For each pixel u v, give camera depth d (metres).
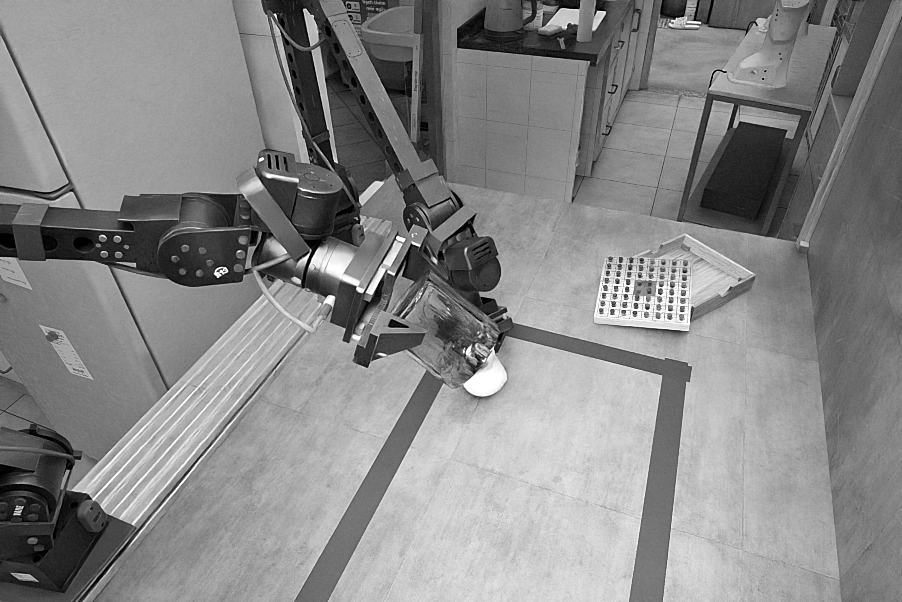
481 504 0.848
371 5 4.054
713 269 1.246
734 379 1.018
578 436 0.935
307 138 1.049
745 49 2.732
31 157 1.071
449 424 0.959
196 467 0.891
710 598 0.739
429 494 0.863
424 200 0.858
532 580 0.763
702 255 1.273
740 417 0.955
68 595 0.713
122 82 1.205
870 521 0.706
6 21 0.973
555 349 1.084
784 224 2.405
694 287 1.201
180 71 1.337
